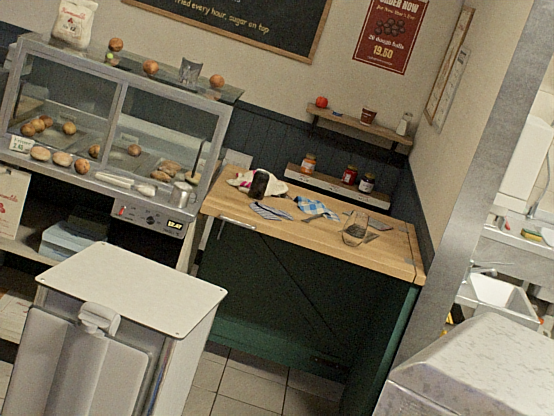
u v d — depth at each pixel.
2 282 4.225
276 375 4.543
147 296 2.669
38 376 2.497
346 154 5.383
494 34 3.848
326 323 4.340
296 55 5.246
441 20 5.152
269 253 4.269
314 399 4.427
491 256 4.805
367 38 5.207
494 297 3.965
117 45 3.841
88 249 2.865
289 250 4.265
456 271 3.532
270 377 4.502
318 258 4.264
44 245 3.693
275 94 5.329
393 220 4.207
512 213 5.310
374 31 5.194
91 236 3.799
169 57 5.324
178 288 2.797
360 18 5.184
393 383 2.625
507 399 2.522
